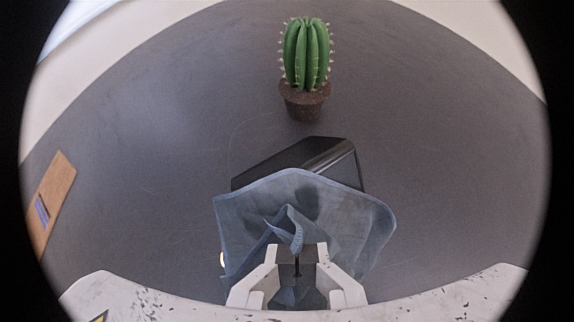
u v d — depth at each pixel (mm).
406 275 165
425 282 157
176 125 273
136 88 337
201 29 439
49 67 285
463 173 213
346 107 272
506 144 231
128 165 245
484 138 239
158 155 250
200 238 196
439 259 166
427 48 369
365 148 239
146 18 464
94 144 273
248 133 257
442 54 361
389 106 272
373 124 256
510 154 220
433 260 167
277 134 254
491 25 547
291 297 123
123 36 442
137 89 334
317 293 155
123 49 473
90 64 402
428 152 232
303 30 147
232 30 412
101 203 216
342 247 179
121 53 476
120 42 447
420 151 233
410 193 208
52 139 302
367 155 235
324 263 78
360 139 246
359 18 432
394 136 246
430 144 238
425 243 178
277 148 245
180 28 468
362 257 176
